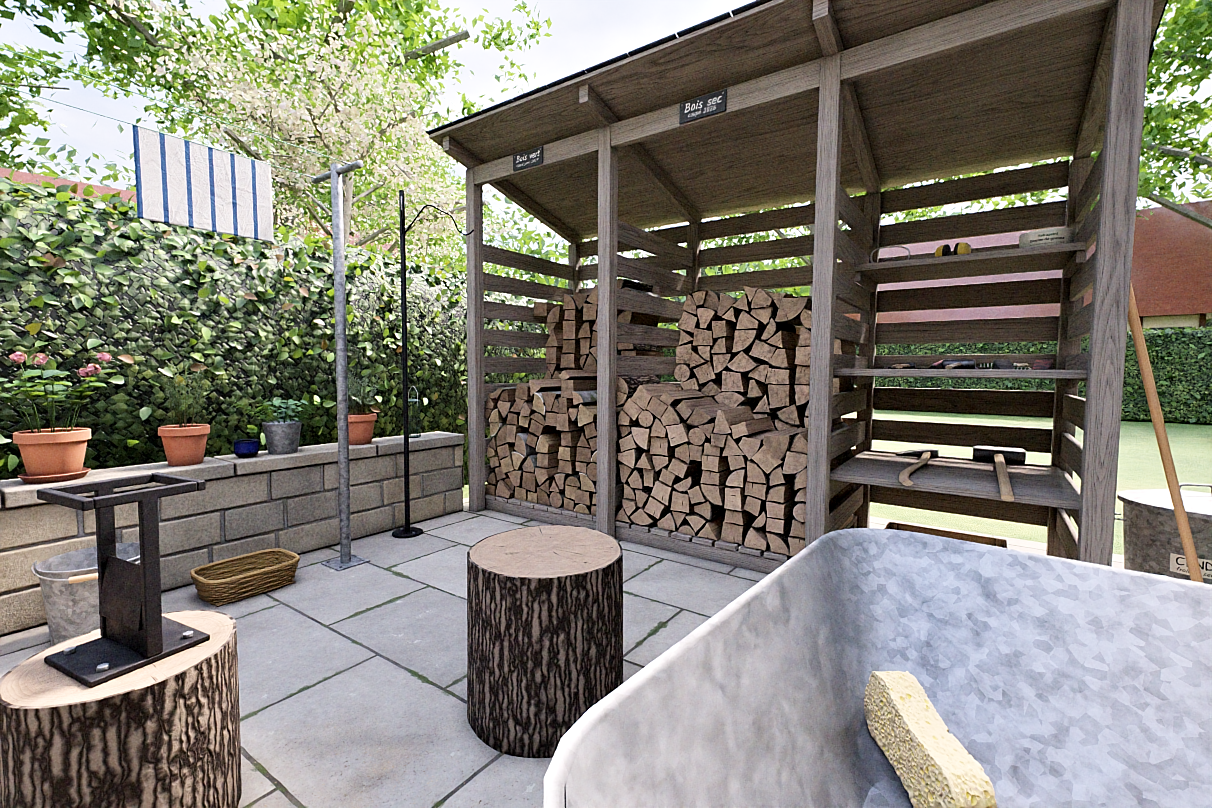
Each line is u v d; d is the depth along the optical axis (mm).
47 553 1791
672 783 473
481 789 1101
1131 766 638
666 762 476
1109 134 1542
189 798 935
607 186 2527
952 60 1985
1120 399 1552
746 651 622
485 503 3234
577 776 392
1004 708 721
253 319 2752
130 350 2370
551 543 1397
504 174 2914
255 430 2768
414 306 3523
